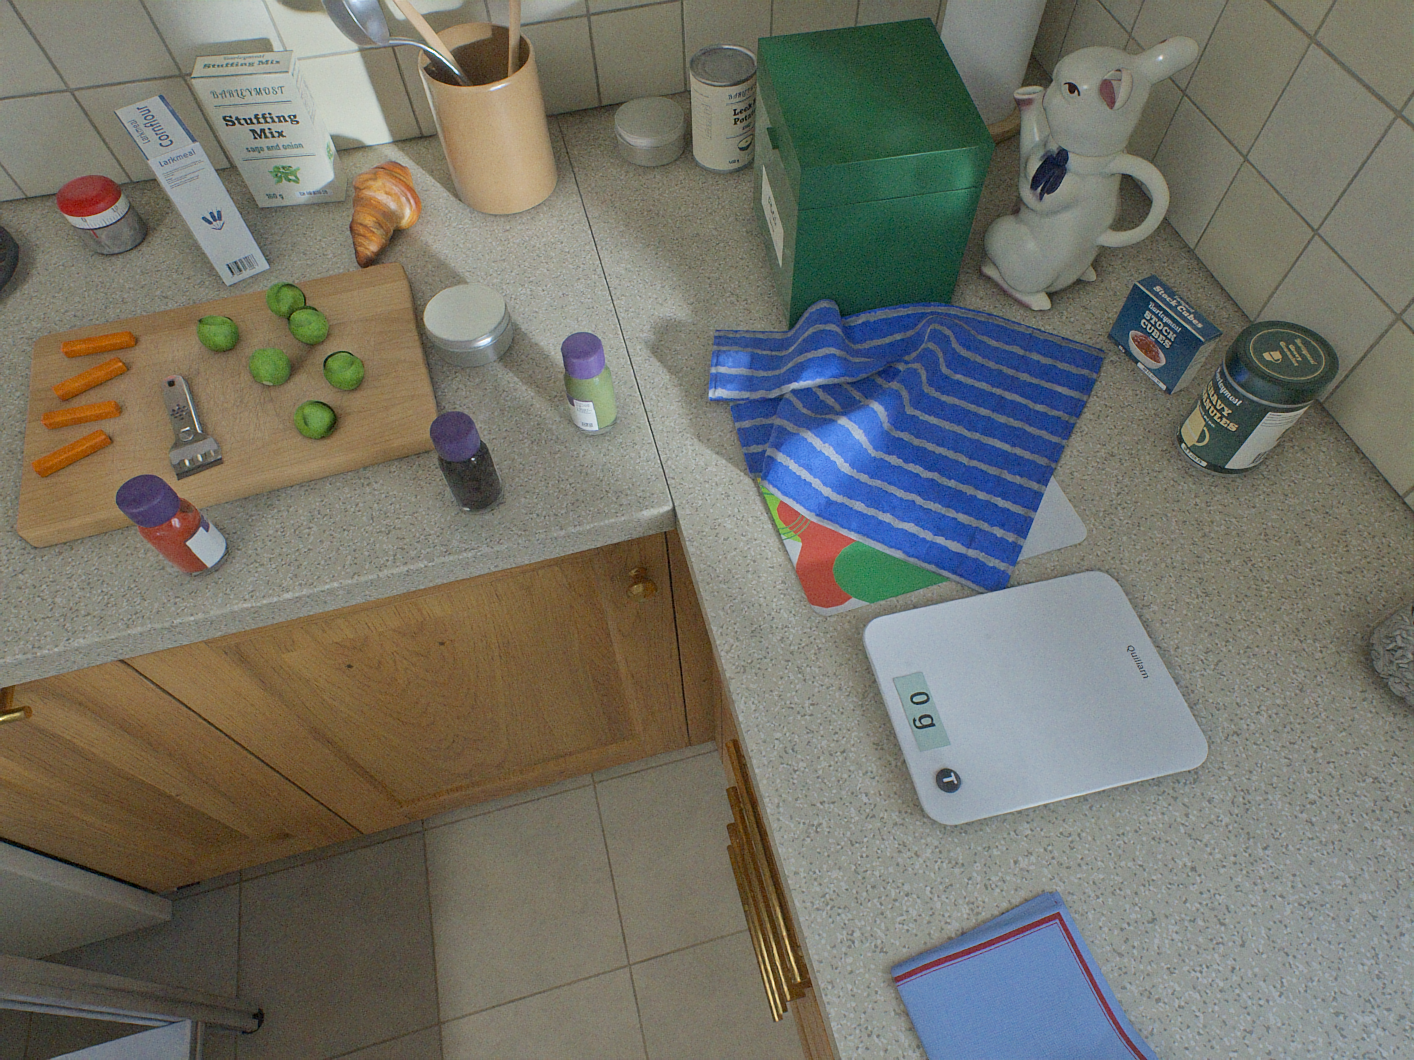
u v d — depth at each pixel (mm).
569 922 1479
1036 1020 589
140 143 865
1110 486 816
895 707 689
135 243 1009
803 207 800
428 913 1492
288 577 783
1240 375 740
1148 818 660
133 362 891
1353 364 816
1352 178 779
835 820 663
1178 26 926
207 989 1443
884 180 790
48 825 1094
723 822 1559
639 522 821
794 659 732
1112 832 655
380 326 912
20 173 1032
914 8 1142
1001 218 906
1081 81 773
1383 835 652
